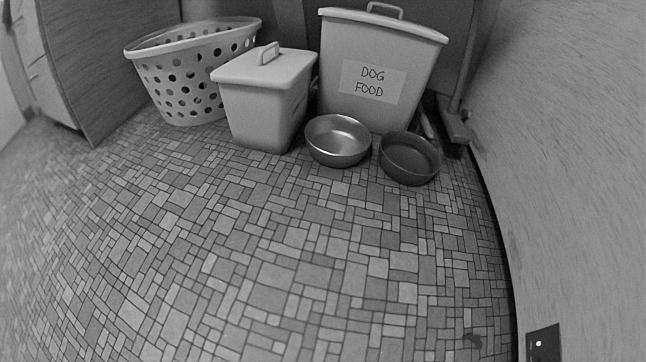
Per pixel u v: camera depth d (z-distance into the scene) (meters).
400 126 0.589
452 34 0.557
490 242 0.391
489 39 0.492
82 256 0.240
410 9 0.544
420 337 0.258
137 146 0.486
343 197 0.450
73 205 0.306
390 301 0.304
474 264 0.353
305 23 0.545
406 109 0.546
